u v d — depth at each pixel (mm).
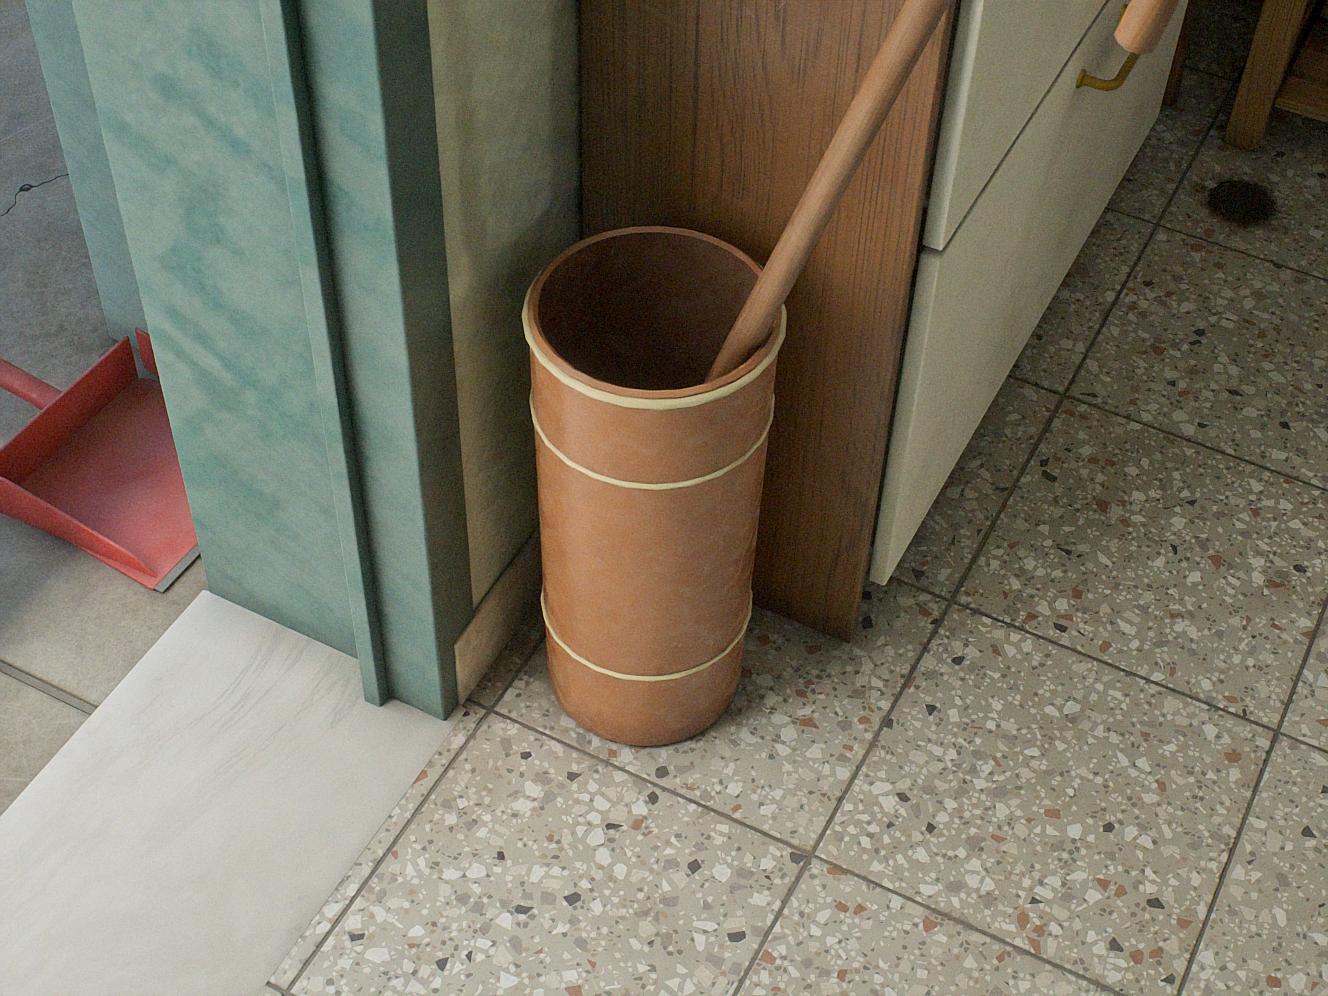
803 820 1583
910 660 1696
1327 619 1739
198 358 1481
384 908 1519
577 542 1453
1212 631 1727
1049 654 1705
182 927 1498
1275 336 1989
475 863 1548
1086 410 1910
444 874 1541
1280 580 1769
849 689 1674
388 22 1138
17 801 1574
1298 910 1539
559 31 1359
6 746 1612
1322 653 1713
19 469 1792
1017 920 1526
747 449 1397
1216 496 1837
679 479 1376
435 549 1484
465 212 1329
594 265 1432
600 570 1461
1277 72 2113
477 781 1600
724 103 1362
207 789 1583
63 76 1695
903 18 1099
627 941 1505
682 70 1360
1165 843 1577
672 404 1313
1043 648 1709
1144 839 1579
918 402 1506
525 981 1480
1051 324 1992
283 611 1682
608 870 1547
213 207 1346
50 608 1711
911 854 1564
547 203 1447
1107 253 2070
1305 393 1934
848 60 1286
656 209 1462
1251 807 1604
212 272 1398
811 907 1529
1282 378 1947
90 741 1612
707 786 1603
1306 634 1728
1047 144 1599
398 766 1603
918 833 1577
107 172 1759
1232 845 1578
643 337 1501
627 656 1532
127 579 1736
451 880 1537
